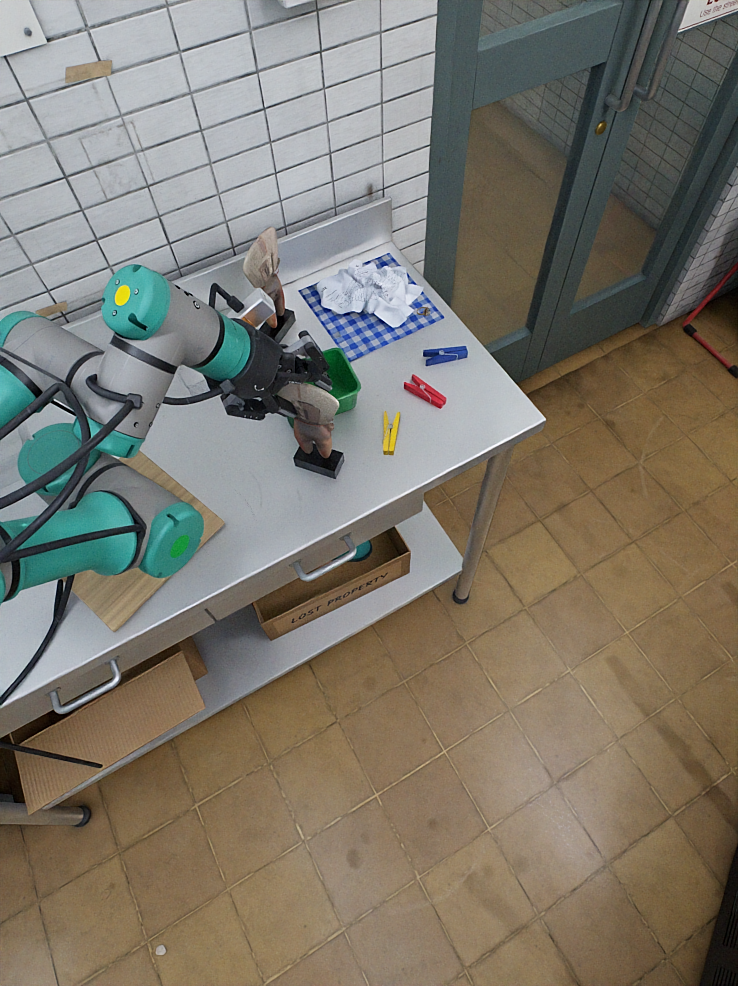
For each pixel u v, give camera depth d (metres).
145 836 1.449
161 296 0.512
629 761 1.503
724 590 1.708
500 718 1.560
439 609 1.702
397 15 0.871
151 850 1.434
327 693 1.600
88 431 0.495
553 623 1.675
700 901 1.361
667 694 1.577
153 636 0.890
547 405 2.028
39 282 0.904
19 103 0.723
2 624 0.816
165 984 1.312
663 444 1.945
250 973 1.318
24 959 1.338
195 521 0.691
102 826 1.461
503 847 1.421
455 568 1.522
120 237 0.915
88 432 0.494
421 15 0.889
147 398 0.543
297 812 1.467
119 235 0.912
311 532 0.871
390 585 1.505
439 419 0.960
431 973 1.311
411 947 1.334
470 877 1.394
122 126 0.800
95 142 0.798
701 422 1.982
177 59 0.773
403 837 1.436
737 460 1.910
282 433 0.954
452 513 1.844
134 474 0.699
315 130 0.944
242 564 0.850
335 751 1.531
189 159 0.878
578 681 1.599
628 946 1.325
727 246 1.972
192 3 0.735
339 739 1.545
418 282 1.107
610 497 1.858
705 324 2.186
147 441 0.953
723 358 2.084
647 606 1.691
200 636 1.454
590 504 1.848
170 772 1.515
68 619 0.817
